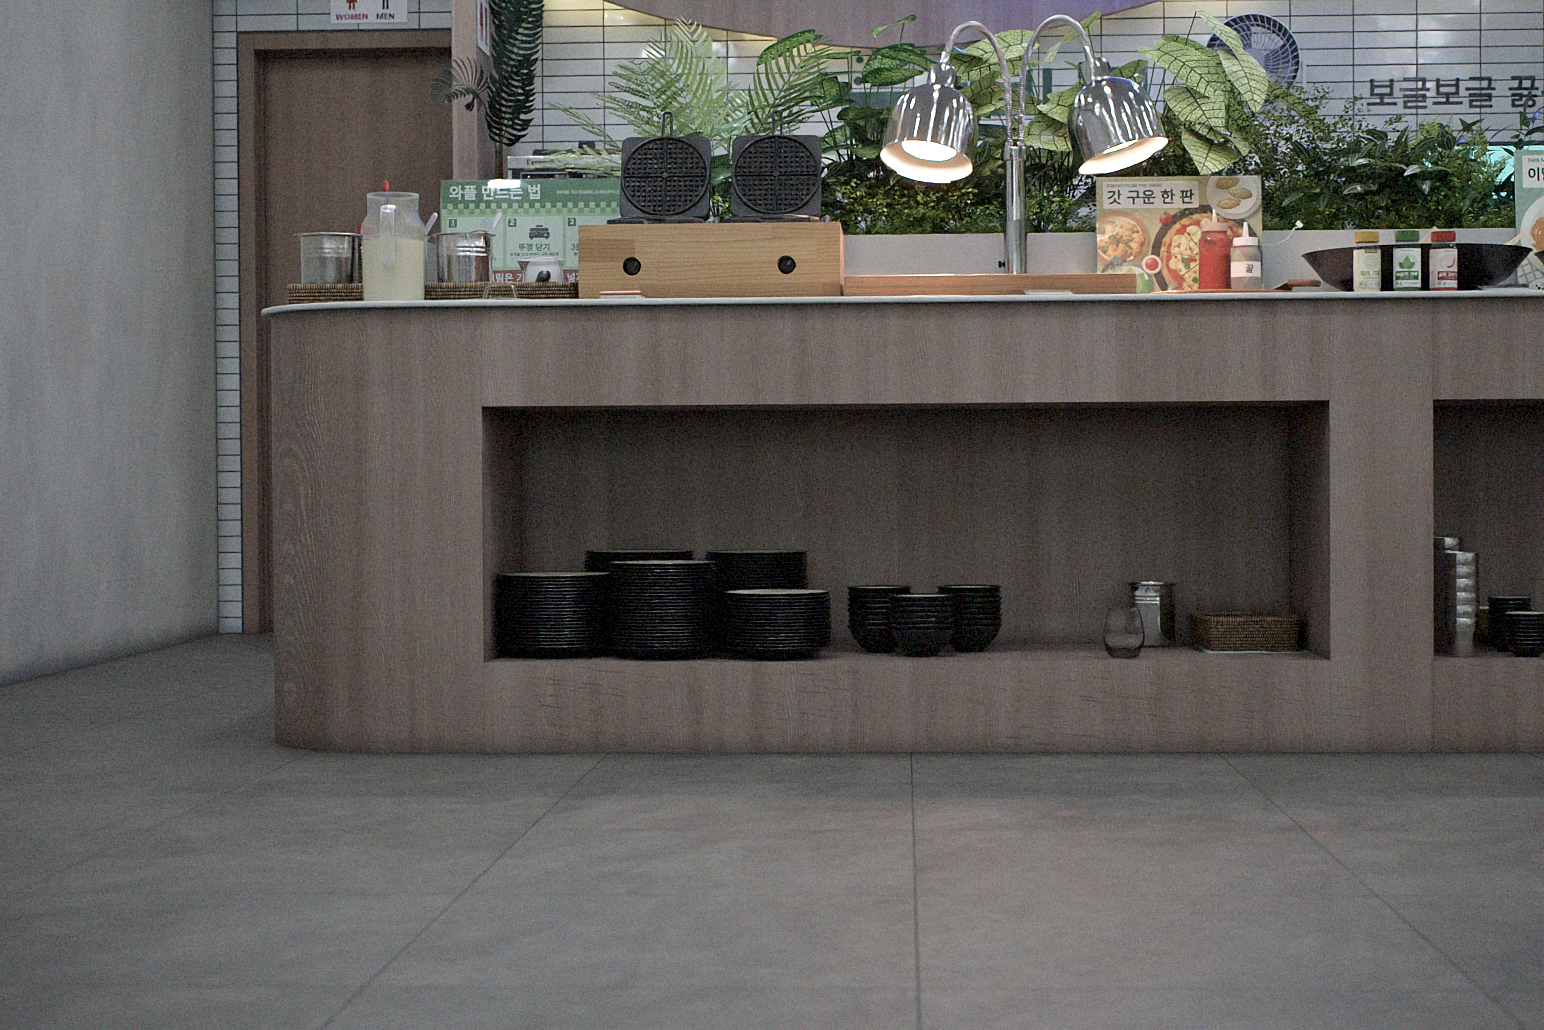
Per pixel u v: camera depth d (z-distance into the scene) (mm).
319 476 5090
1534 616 4994
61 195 7255
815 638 5047
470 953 2933
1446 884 3378
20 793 4441
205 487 8737
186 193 8524
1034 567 5499
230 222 8866
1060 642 5499
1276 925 3082
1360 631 4952
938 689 4994
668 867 3564
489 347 5026
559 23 8798
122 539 7805
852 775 4630
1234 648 5229
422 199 8940
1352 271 5227
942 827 3947
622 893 3346
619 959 2892
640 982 2761
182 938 3040
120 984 2767
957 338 4981
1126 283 5062
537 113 8807
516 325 5022
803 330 4995
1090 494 5490
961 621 5215
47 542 7120
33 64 7026
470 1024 2555
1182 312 4959
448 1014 2603
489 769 4758
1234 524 5476
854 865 3572
